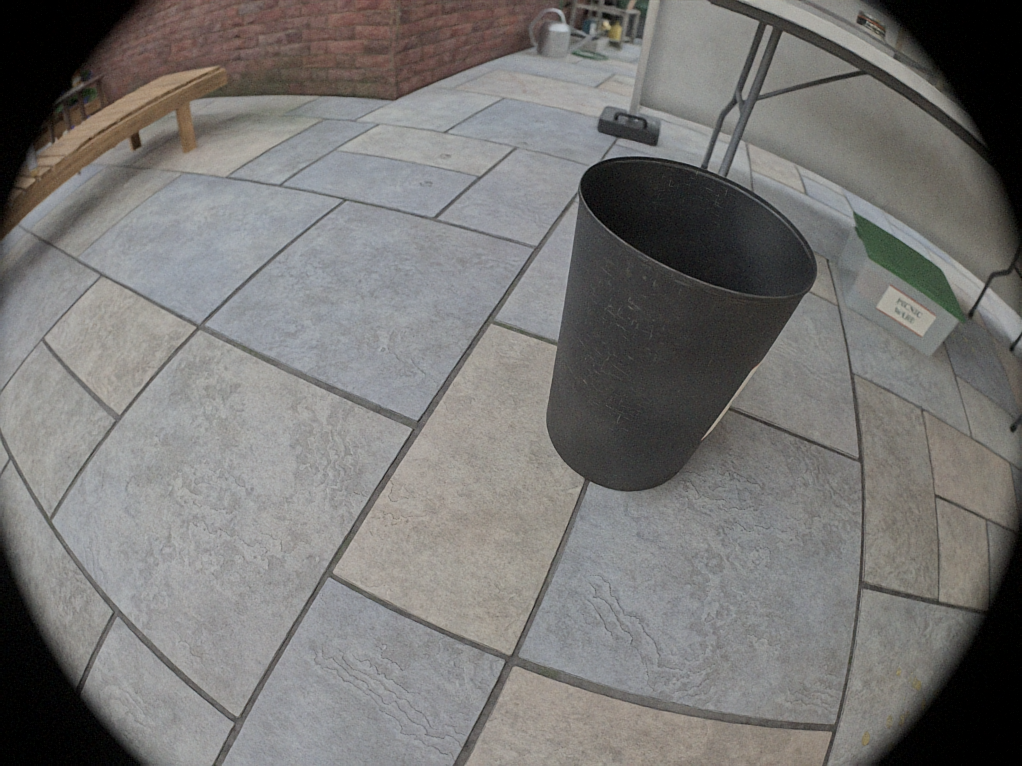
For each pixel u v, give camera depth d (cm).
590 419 65.1
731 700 52.5
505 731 49.9
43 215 129.3
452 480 73.9
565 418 70.8
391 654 55.6
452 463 75.9
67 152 95.0
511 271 107.9
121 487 63.8
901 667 51.3
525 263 110.9
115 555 55.7
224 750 41.0
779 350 100.3
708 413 58.4
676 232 68.7
